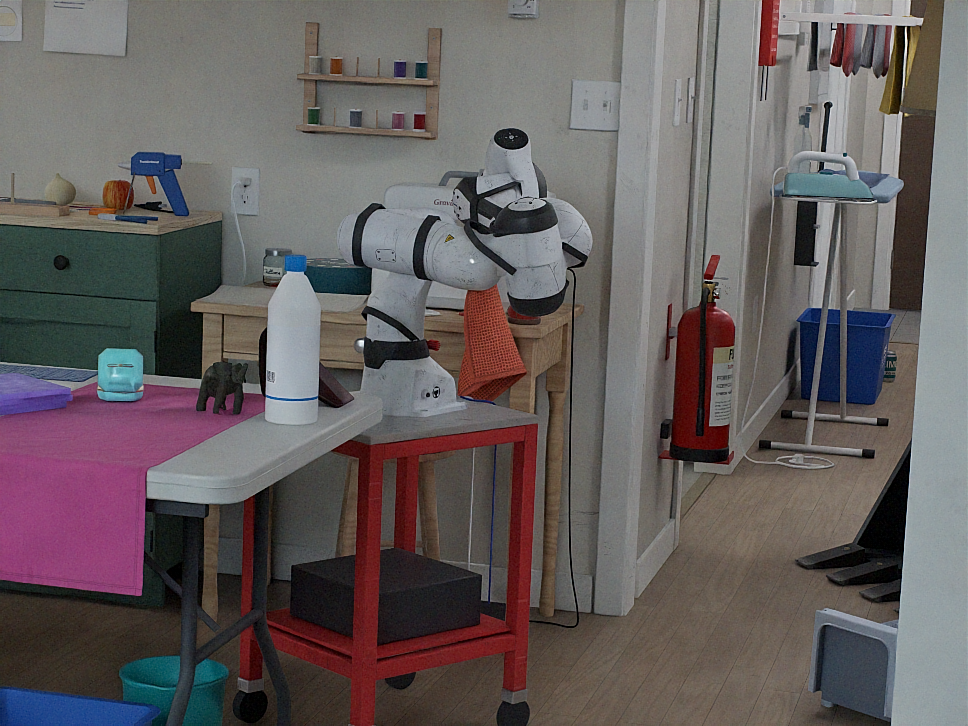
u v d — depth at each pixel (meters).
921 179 10.969
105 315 5.063
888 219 11.020
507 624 4.376
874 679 4.558
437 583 4.280
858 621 4.543
